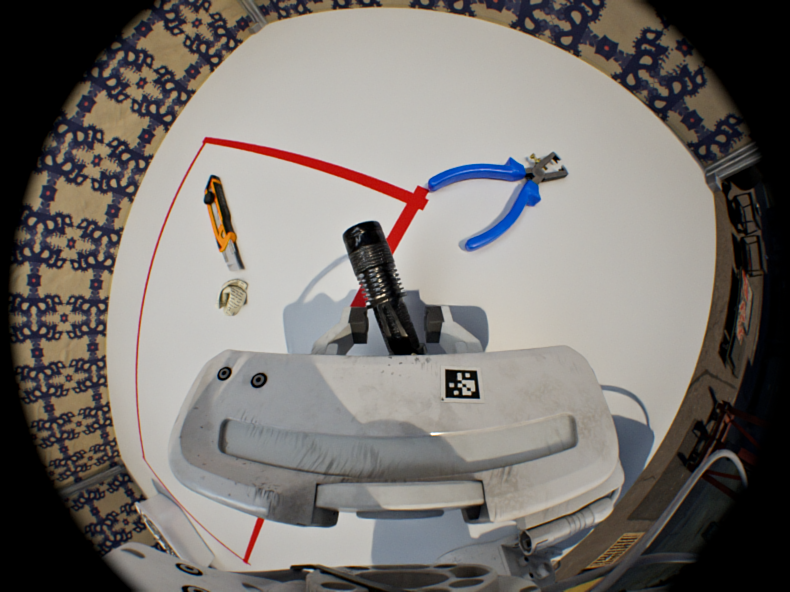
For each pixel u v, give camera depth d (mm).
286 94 246
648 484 850
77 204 148
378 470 65
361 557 225
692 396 819
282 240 238
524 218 205
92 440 242
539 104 199
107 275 307
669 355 173
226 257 235
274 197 241
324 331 230
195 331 258
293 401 82
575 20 111
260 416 75
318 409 80
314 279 232
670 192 169
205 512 275
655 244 179
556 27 147
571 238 198
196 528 290
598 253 193
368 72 229
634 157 179
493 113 208
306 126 238
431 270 217
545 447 67
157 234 282
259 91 256
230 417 72
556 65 191
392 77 224
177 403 270
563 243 200
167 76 190
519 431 74
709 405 749
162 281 274
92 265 248
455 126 214
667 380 172
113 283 324
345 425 76
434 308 142
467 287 213
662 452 852
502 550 180
